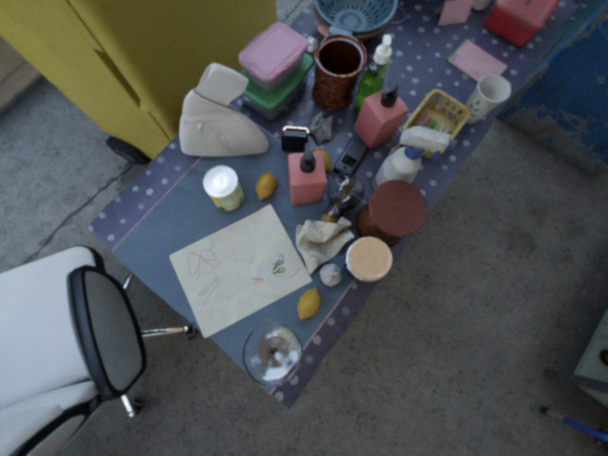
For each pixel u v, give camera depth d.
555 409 1.363
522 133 1.710
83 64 0.863
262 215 0.774
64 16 0.661
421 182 0.805
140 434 1.321
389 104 0.694
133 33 0.713
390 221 0.635
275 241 0.760
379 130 0.734
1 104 1.540
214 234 0.763
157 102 0.885
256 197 0.789
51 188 1.599
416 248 1.539
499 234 1.562
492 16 0.897
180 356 1.401
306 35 0.921
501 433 1.337
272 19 1.372
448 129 0.828
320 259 0.726
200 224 0.770
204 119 0.670
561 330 1.447
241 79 0.575
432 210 1.590
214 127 0.698
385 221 0.634
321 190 0.706
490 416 1.353
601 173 1.653
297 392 0.677
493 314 1.462
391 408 1.356
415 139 0.576
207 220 0.772
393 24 0.935
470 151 0.831
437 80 0.886
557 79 1.398
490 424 1.345
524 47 0.918
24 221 1.553
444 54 0.909
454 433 1.335
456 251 1.537
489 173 1.646
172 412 1.343
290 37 0.751
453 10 0.907
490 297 1.482
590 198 1.616
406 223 0.634
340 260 0.750
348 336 1.431
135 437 1.318
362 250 0.633
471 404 1.364
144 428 1.327
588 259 1.534
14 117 1.700
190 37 0.903
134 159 1.538
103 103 1.122
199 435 1.322
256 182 0.799
